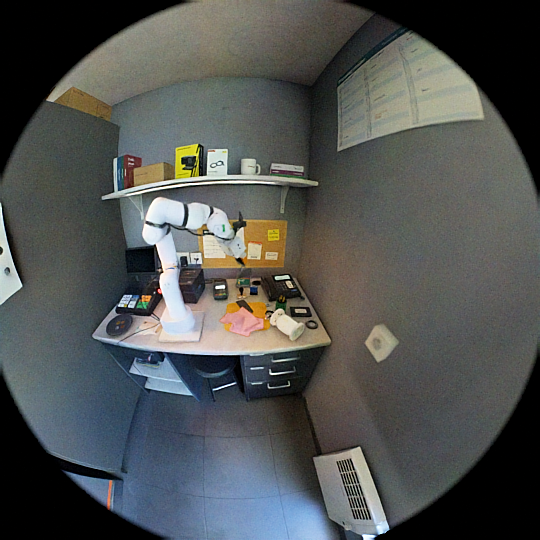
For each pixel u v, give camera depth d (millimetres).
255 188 902
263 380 784
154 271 817
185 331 633
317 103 579
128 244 917
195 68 364
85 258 497
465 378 107
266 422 819
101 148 419
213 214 531
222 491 339
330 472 308
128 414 560
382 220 382
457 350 147
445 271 199
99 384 441
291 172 720
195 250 1031
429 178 199
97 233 574
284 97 619
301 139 776
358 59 181
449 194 162
